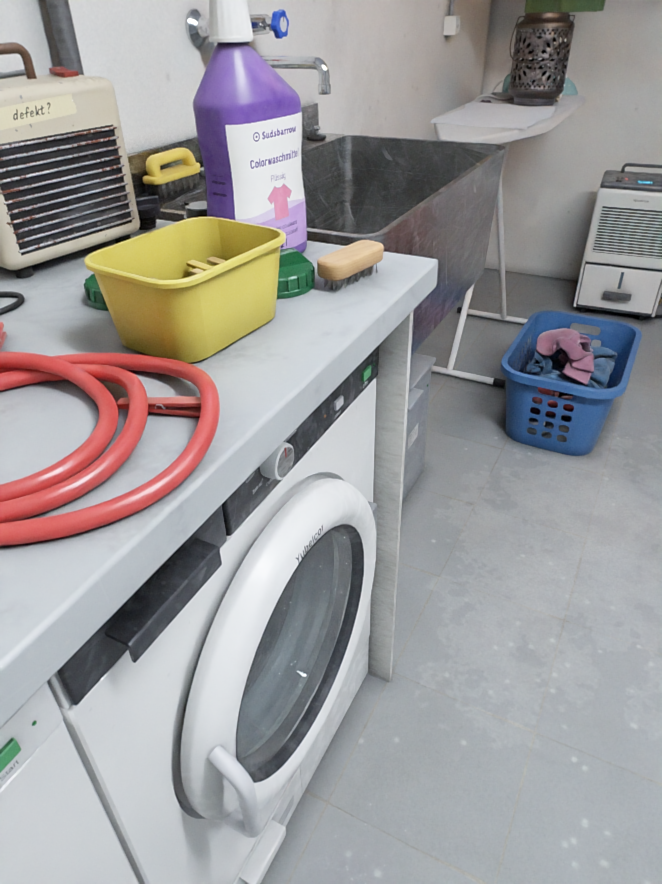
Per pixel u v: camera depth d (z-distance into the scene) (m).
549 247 3.117
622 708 1.266
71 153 0.755
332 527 0.796
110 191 0.812
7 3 0.883
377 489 1.046
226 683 0.639
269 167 0.723
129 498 0.404
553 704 1.276
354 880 1.029
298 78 1.561
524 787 1.144
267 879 1.033
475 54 2.683
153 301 0.540
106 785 0.564
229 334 0.600
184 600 0.546
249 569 0.668
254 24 1.256
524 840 1.072
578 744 1.207
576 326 2.714
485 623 1.444
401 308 0.721
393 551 1.107
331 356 0.589
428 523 1.721
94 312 0.683
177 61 1.192
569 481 1.856
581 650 1.379
